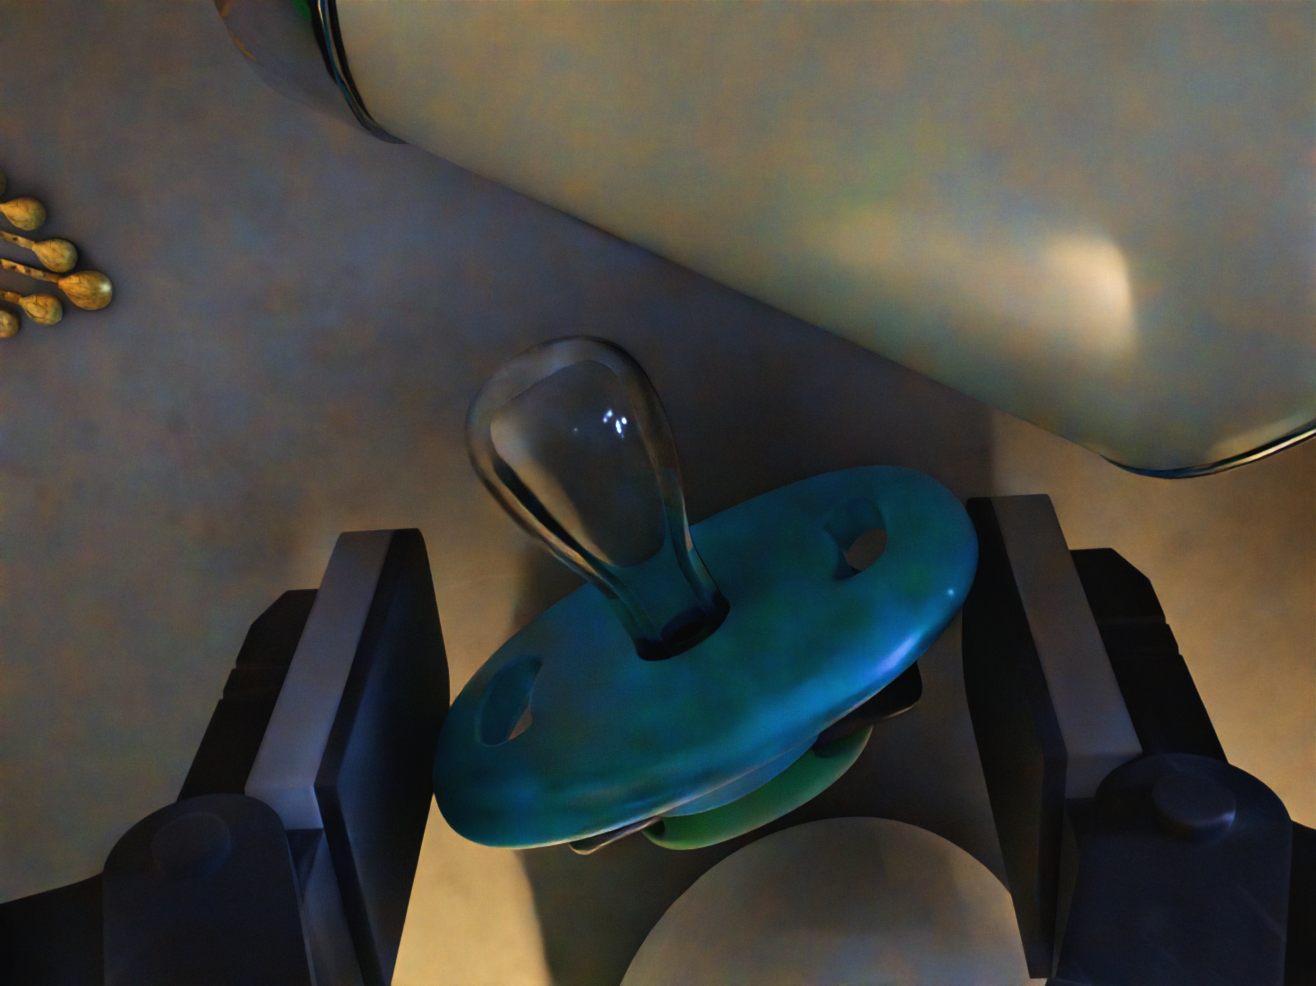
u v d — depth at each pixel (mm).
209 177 148
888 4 51
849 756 129
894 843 153
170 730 170
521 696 148
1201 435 68
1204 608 161
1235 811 99
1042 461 156
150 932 98
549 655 145
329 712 117
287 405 156
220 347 154
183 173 148
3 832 175
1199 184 53
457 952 179
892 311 69
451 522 160
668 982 154
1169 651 122
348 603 129
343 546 137
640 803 117
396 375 154
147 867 103
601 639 143
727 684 122
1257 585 160
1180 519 157
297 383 155
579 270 150
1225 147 51
